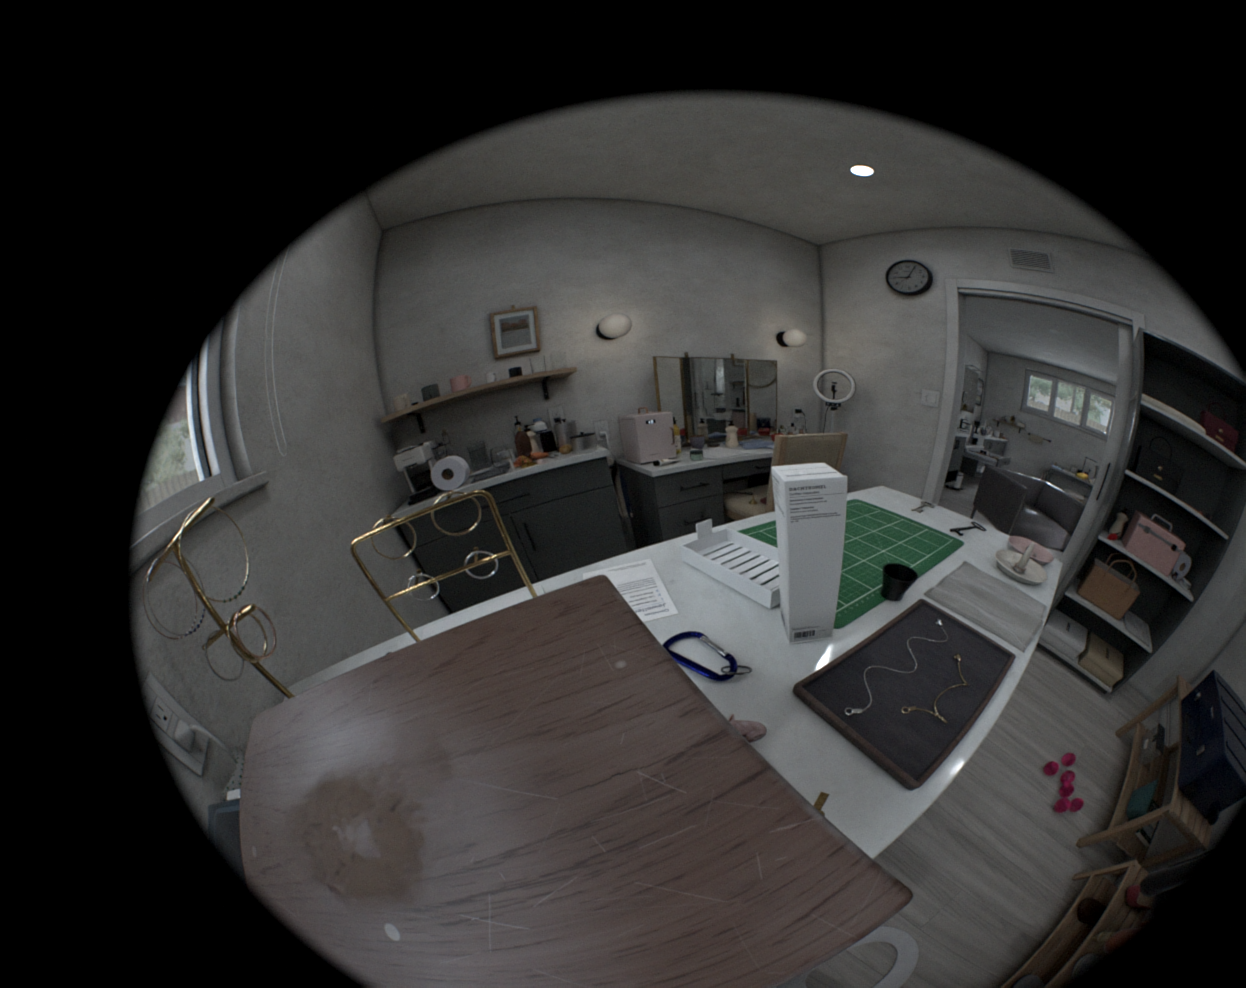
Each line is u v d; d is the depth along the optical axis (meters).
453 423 1.009
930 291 0.886
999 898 0.317
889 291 1.065
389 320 0.480
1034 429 3.017
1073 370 1.826
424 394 0.766
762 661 0.275
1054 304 0.411
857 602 0.332
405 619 0.728
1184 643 0.459
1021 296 0.518
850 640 0.290
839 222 0.705
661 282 1.011
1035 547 0.427
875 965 0.248
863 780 0.175
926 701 0.217
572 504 1.208
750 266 1.096
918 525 0.499
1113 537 0.706
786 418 1.978
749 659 0.278
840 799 0.166
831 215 0.639
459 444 1.085
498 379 0.916
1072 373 1.892
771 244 0.999
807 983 0.234
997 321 1.567
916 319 1.095
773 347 1.571
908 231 0.601
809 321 1.531
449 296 0.574
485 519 1.033
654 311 1.125
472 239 0.376
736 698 0.244
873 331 1.361
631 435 1.322
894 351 1.357
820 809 0.160
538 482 1.077
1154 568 0.532
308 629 0.292
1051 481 3.190
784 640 0.295
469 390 0.845
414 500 0.830
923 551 0.422
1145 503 0.582
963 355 1.094
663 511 1.443
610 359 1.213
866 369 1.591
